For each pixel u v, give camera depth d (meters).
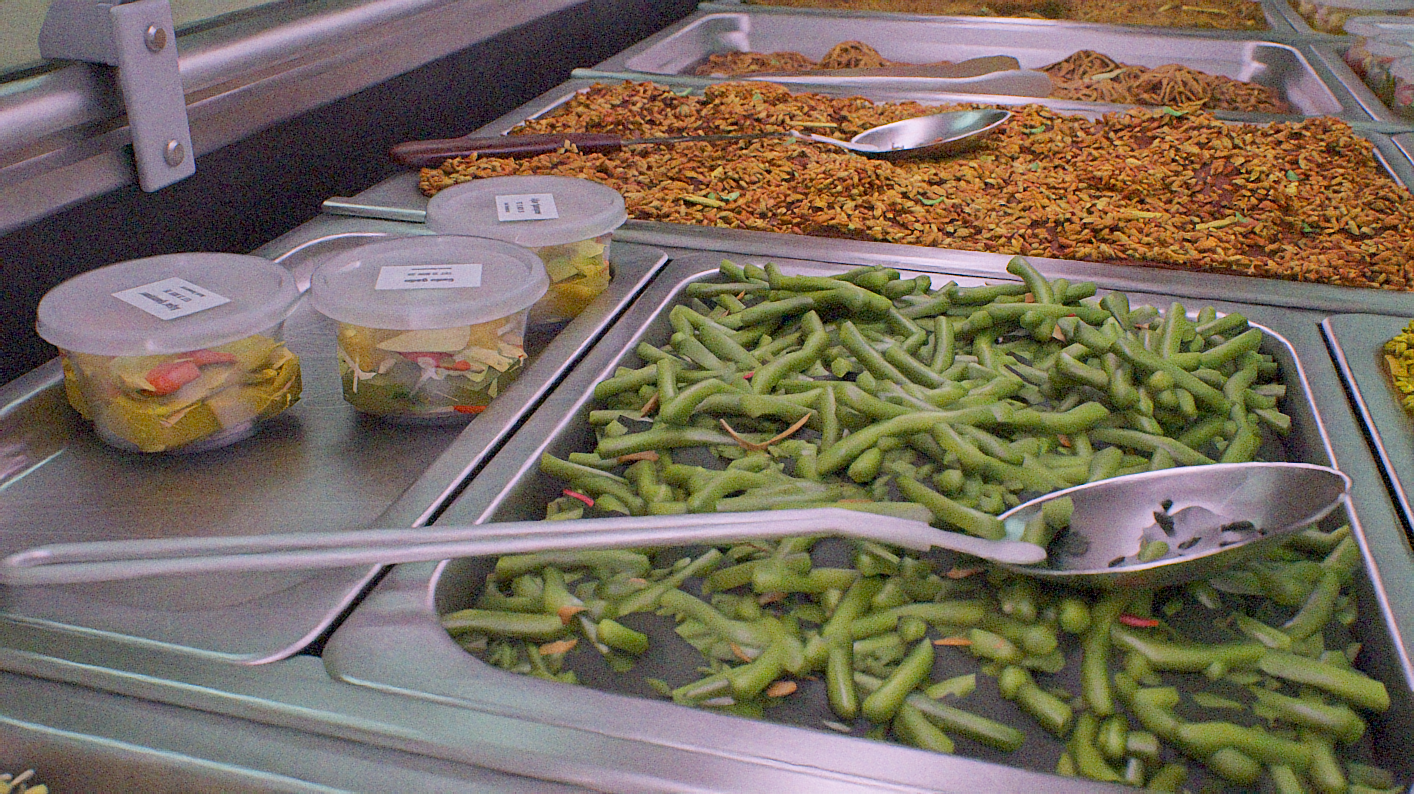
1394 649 0.316
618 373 0.458
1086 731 0.295
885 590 0.330
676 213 0.634
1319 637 0.325
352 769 0.272
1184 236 0.608
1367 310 0.522
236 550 0.341
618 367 0.462
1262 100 1.028
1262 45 1.101
